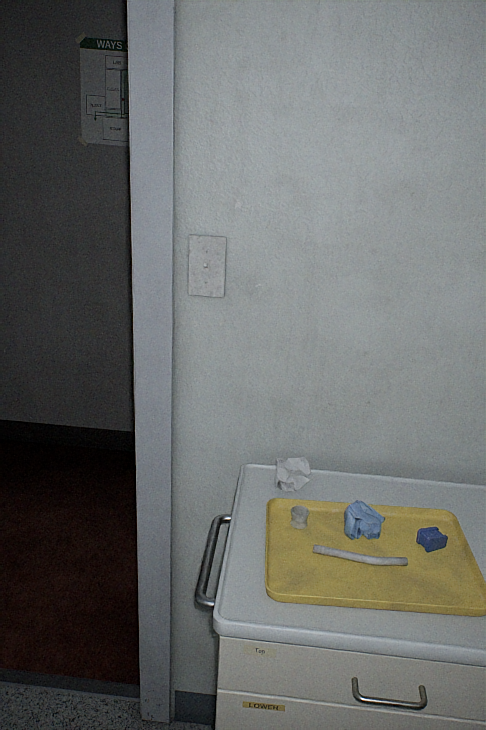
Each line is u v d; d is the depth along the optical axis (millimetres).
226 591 945
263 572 988
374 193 1100
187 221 1152
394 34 1004
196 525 1410
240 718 960
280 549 1035
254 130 1080
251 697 941
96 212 2495
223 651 911
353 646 874
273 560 1009
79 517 2423
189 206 1141
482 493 1227
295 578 973
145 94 1060
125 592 2067
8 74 2330
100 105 2339
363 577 983
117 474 2714
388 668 892
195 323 1226
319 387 1251
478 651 857
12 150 2435
